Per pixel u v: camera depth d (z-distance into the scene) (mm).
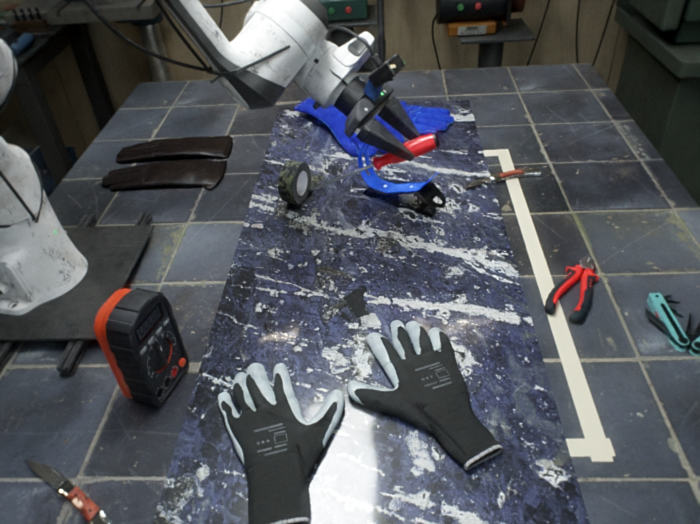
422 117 1428
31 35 2059
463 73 1666
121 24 2466
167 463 745
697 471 695
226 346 895
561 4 2407
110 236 1095
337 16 2129
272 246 1084
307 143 1390
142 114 1576
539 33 2401
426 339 861
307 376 840
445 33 2482
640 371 814
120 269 1016
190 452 754
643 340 857
